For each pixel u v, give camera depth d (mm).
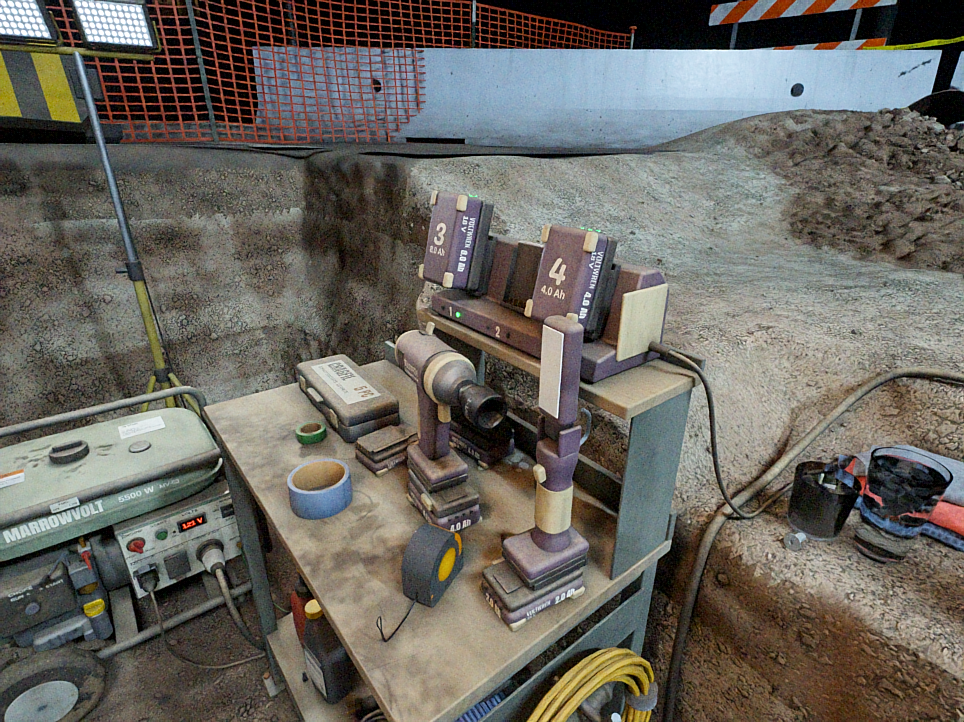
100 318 2464
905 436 968
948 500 769
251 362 2796
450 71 4765
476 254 774
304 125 4883
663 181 2726
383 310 2243
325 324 2693
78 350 2407
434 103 4853
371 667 575
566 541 644
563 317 550
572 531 672
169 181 2625
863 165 3097
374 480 887
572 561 649
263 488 863
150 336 1926
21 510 1173
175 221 2648
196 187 2698
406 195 1994
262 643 1489
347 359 1207
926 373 956
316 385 1082
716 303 1376
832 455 982
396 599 659
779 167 3110
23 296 2345
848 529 794
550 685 684
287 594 1724
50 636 1380
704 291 1507
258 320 2835
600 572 706
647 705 736
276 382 2843
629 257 1913
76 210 2422
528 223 1907
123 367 2495
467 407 612
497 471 916
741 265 1917
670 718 947
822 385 1072
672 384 628
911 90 4579
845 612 664
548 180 2243
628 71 4673
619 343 618
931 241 2050
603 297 619
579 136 4728
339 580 686
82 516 1281
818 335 1154
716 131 3584
